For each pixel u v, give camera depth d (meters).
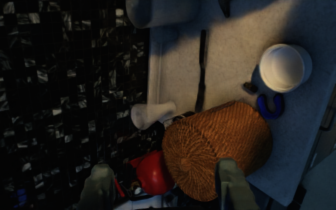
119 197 1.120
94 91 0.854
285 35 0.612
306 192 1.654
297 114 0.636
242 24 0.684
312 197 1.634
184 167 0.633
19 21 0.650
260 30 0.653
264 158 0.692
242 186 0.218
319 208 1.618
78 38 0.756
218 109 0.680
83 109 0.853
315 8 0.554
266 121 0.702
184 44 0.848
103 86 0.867
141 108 1.006
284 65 0.625
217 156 0.578
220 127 0.623
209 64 0.794
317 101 0.596
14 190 0.813
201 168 0.620
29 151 0.794
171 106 0.970
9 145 0.751
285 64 0.623
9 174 0.782
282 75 0.635
